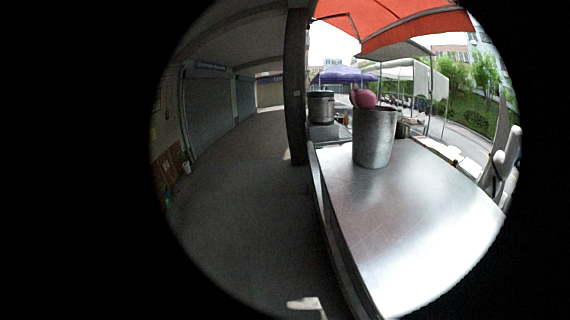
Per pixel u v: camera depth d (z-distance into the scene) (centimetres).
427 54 157.8
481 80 314.4
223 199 123.5
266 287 33.8
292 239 97.1
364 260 7.4
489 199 6.3
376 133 18.6
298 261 73.3
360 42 185.0
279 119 595.3
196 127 213.8
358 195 15.9
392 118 18.0
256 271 47.9
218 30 73.5
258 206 131.6
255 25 152.8
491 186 13.3
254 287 27.4
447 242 5.9
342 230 11.0
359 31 157.6
